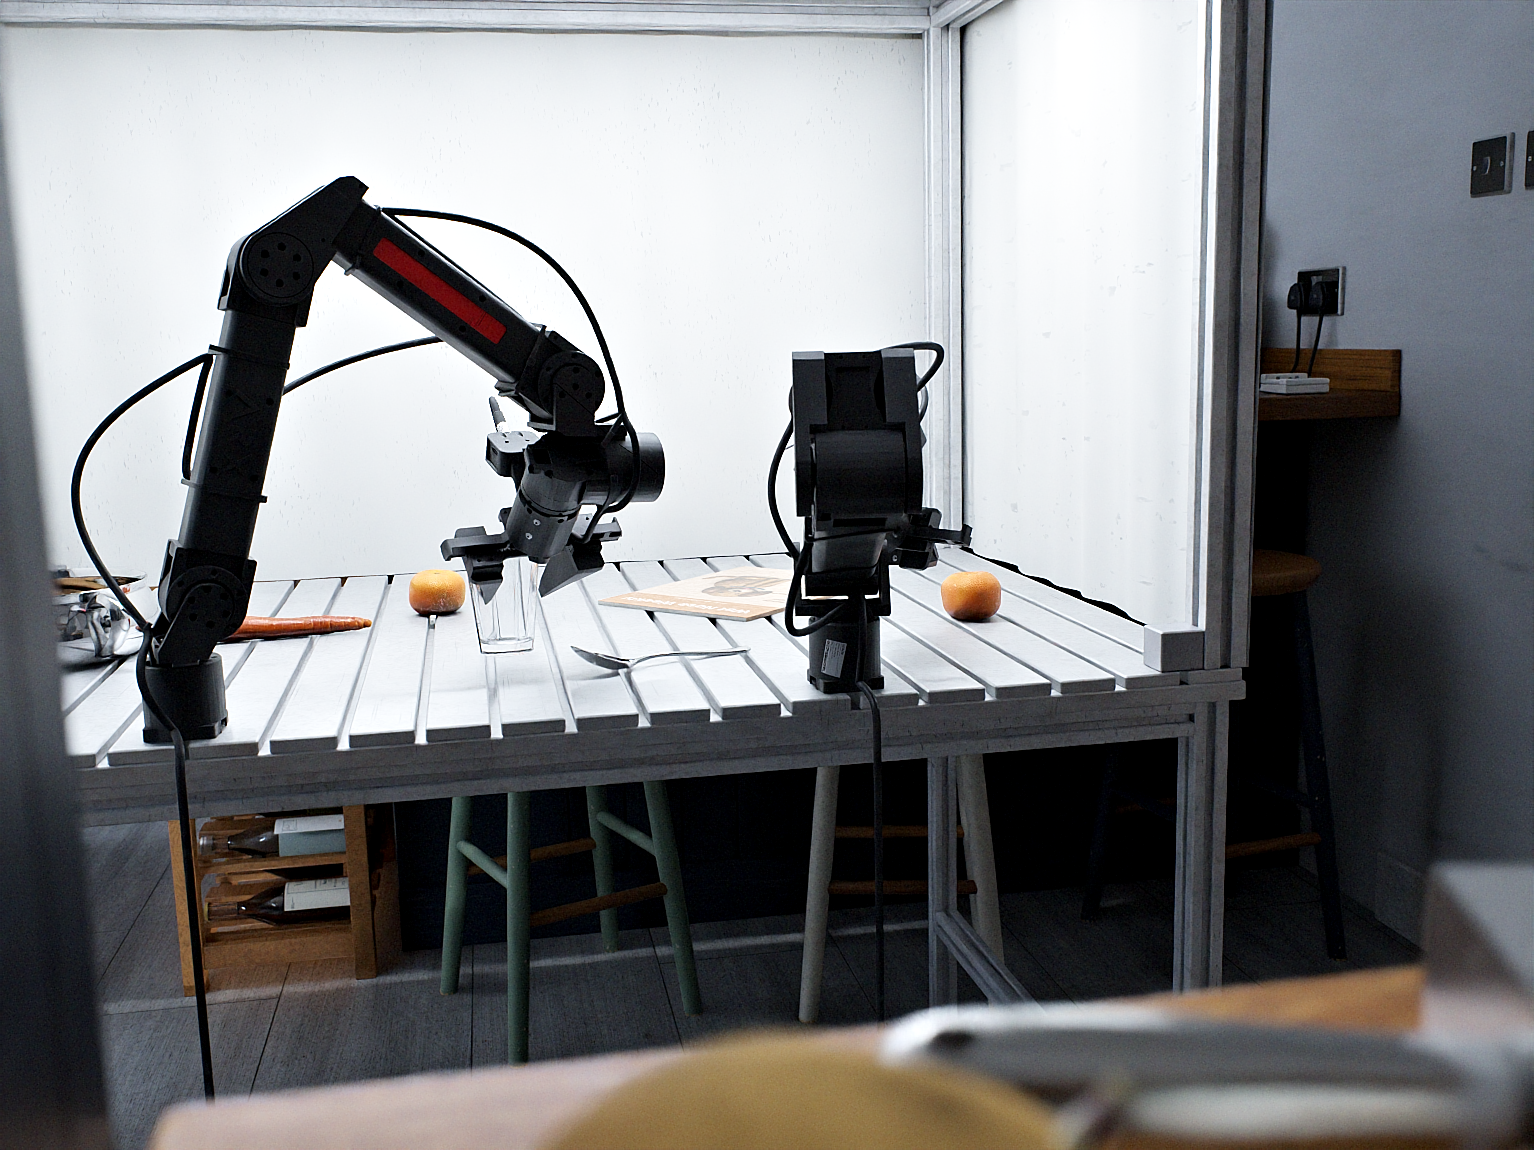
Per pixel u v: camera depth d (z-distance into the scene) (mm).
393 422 1900
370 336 1877
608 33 1875
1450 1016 209
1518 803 2215
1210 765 1317
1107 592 1604
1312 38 2643
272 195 1834
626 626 1542
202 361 1162
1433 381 2359
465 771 1182
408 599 1737
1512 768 2224
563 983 2400
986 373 1905
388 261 1165
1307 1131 185
